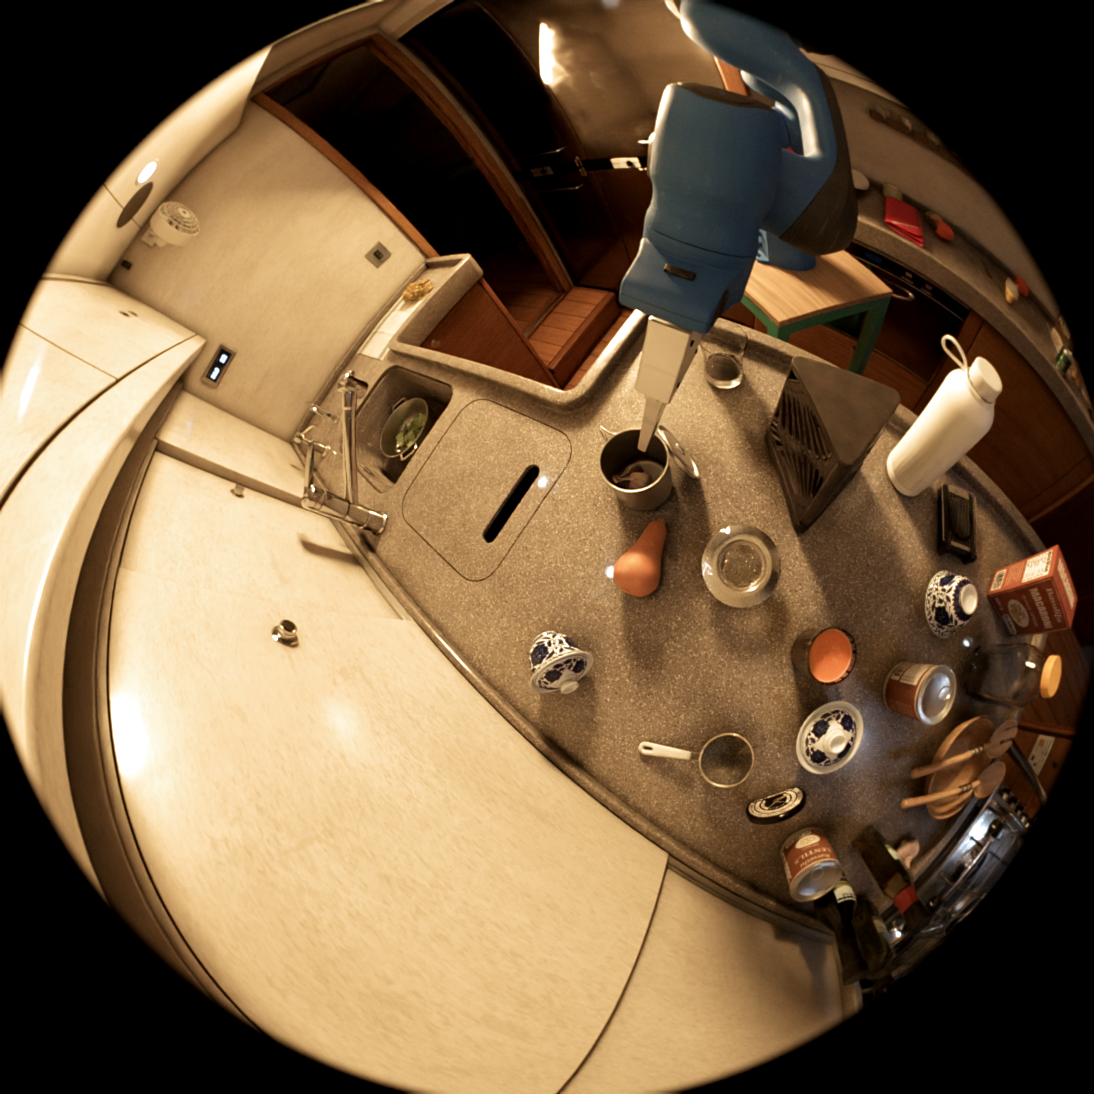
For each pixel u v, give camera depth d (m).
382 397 1.041
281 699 0.269
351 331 1.110
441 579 0.675
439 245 2.837
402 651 0.523
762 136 0.069
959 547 0.269
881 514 0.371
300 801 0.186
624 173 0.813
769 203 0.118
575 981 0.122
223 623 0.283
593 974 0.133
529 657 0.493
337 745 0.273
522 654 0.568
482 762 0.392
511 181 1.077
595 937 0.183
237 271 0.618
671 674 0.465
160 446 0.411
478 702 0.527
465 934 0.148
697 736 0.424
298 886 0.114
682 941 0.202
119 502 0.211
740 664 0.427
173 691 0.165
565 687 0.457
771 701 0.393
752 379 0.508
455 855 0.231
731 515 0.481
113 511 0.194
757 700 0.402
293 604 0.452
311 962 0.059
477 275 1.036
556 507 0.607
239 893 0.074
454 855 0.230
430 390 1.007
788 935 0.194
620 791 0.444
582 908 0.220
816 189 0.106
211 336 0.686
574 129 0.663
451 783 0.325
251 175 0.379
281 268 0.740
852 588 0.376
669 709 0.452
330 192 0.654
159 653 0.177
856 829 0.255
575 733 0.498
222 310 0.665
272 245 0.653
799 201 0.124
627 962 0.153
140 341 0.213
